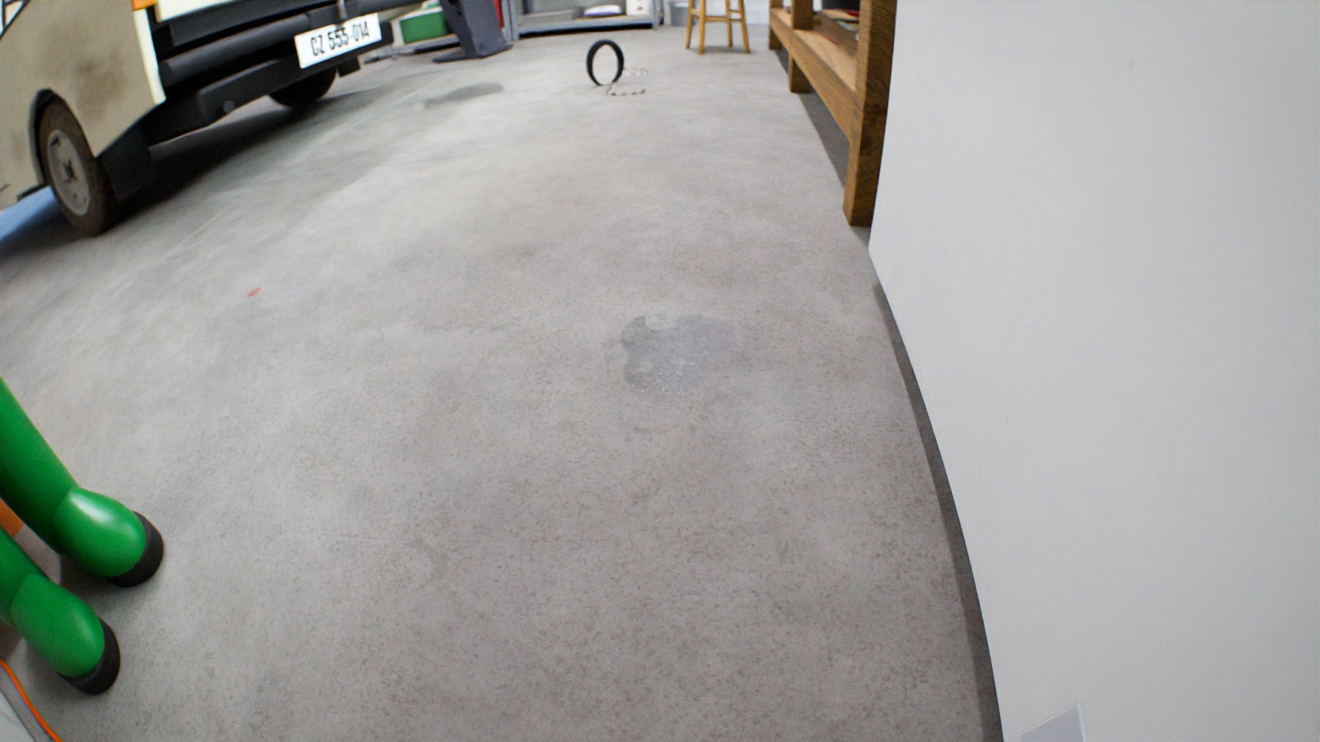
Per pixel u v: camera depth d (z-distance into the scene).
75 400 0.583
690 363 0.634
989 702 0.294
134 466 0.485
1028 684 0.233
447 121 1.659
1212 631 0.110
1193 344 0.155
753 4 3.544
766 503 0.472
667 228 0.914
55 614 0.237
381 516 0.465
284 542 0.430
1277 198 0.102
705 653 0.361
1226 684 0.091
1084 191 0.238
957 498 0.397
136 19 0.806
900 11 0.529
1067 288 0.260
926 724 0.292
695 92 1.738
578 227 0.933
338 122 1.930
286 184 1.330
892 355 0.626
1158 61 0.159
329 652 0.345
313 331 0.720
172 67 0.937
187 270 0.941
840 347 0.644
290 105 2.458
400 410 0.584
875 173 0.836
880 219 0.675
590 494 0.489
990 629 0.300
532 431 0.556
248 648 0.332
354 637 0.360
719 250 0.846
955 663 0.327
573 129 1.436
